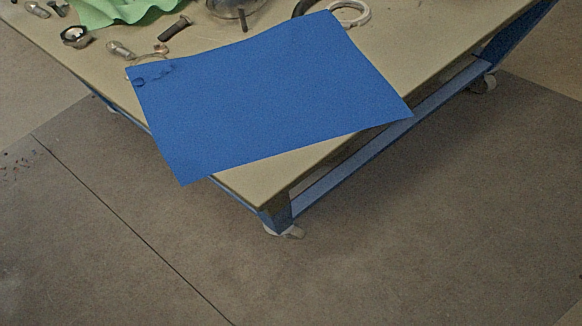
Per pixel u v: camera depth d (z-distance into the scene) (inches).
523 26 30.33
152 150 44.15
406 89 16.96
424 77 17.08
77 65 21.41
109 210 41.50
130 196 41.85
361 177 38.20
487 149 37.27
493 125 38.29
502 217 34.17
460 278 32.51
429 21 18.49
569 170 35.02
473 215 34.67
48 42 22.77
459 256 33.31
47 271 39.48
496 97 39.64
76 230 41.09
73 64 21.50
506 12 17.94
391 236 35.08
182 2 22.31
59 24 23.38
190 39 20.78
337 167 33.32
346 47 18.54
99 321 36.19
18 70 59.15
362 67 17.84
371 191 37.36
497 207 34.63
